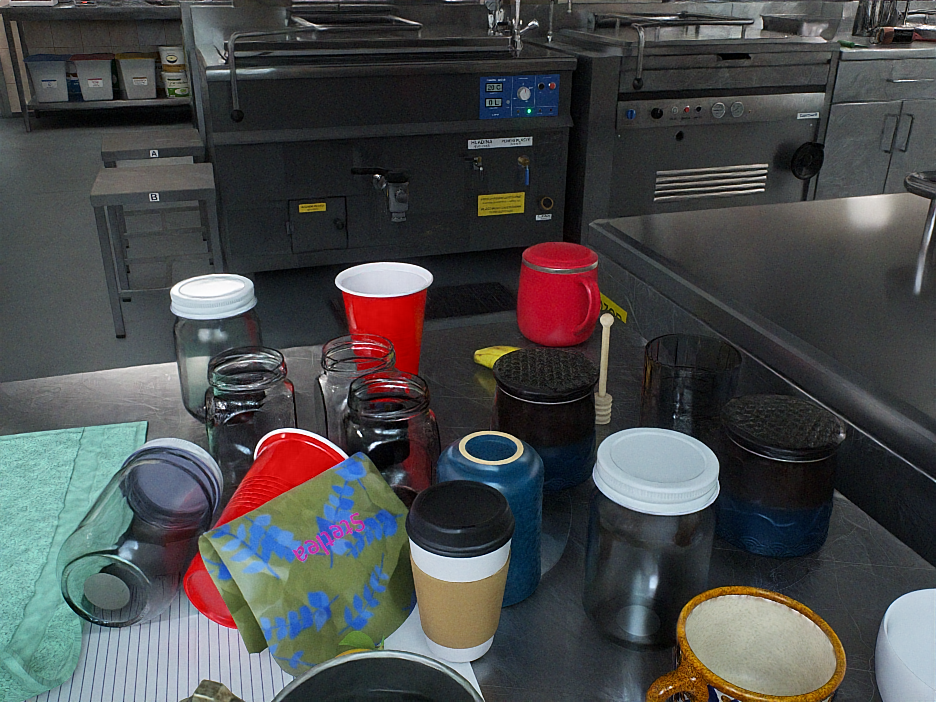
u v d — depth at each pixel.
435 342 0.996
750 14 4.340
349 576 0.550
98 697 0.518
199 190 2.938
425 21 3.816
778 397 0.663
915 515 0.732
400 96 3.210
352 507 0.574
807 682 0.496
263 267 3.306
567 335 0.965
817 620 0.483
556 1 3.989
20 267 3.738
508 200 3.518
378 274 0.875
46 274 3.661
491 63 3.239
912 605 0.515
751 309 0.948
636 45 3.378
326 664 0.357
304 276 3.673
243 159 3.122
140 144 3.586
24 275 3.647
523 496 0.564
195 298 0.756
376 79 3.158
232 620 0.570
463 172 3.409
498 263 3.853
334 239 3.348
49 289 3.501
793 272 1.061
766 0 4.730
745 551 0.650
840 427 0.622
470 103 3.306
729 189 3.762
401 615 0.574
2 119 6.938
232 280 0.801
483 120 3.345
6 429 0.806
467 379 0.910
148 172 3.139
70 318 3.230
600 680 0.535
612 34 3.648
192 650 0.553
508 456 0.582
